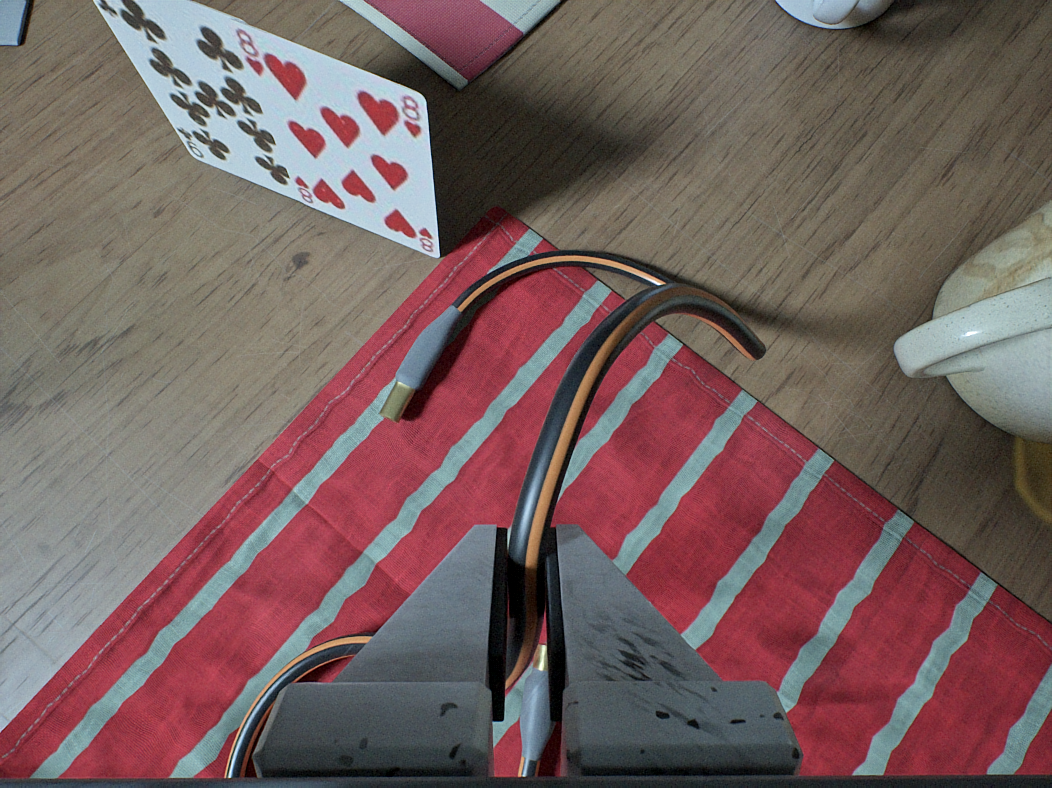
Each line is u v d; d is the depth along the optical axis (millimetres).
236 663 229
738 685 81
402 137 206
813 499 247
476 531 119
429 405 253
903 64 297
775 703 78
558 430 110
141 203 273
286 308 263
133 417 250
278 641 231
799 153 285
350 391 254
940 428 255
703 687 80
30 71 288
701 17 302
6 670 227
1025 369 223
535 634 118
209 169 278
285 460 246
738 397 256
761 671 231
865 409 257
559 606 101
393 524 241
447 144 283
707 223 276
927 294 269
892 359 262
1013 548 244
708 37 299
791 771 73
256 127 236
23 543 238
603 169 281
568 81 292
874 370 261
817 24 299
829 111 290
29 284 263
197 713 224
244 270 266
